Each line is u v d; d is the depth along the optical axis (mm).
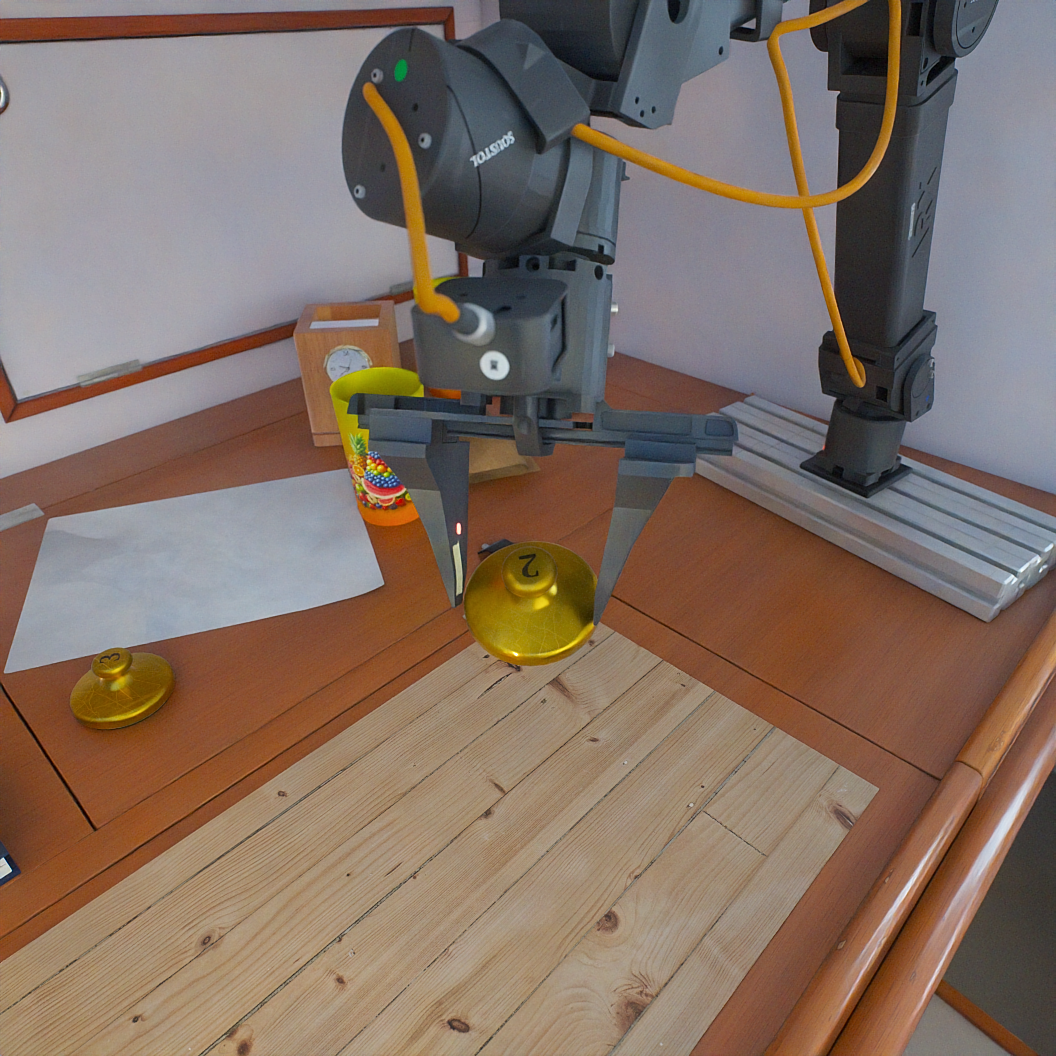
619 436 338
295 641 599
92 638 604
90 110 738
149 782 495
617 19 283
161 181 805
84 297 795
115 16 722
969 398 777
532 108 274
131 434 884
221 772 500
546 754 507
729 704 540
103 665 528
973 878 437
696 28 302
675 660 577
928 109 472
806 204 320
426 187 263
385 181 277
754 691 551
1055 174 657
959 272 737
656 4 284
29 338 775
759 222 853
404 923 417
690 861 444
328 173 930
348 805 477
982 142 683
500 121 268
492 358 251
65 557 692
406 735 521
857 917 395
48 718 539
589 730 523
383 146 276
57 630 613
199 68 790
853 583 649
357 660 582
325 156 919
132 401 872
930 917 419
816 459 715
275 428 892
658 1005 382
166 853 453
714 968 396
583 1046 368
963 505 671
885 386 611
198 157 821
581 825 464
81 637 606
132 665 555
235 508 754
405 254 1053
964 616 614
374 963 400
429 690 554
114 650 539
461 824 465
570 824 464
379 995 387
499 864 444
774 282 869
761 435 778
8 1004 387
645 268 982
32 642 602
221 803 481
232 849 454
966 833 459
